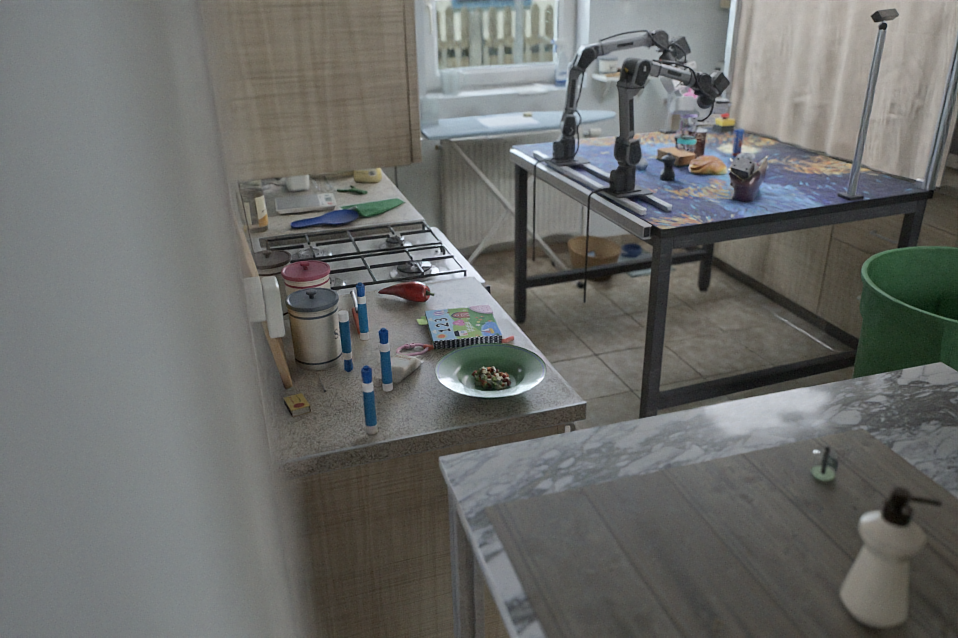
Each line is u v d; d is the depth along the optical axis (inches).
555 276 148.12
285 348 67.99
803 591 38.42
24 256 2.28
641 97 174.12
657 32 114.70
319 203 103.99
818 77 126.07
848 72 120.38
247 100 45.58
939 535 41.87
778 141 142.17
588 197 106.96
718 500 44.81
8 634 2.75
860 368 91.59
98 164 2.97
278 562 6.46
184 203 5.09
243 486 6.07
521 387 58.77
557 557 40.84
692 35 172.05
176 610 3.17
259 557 6.38
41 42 2.28
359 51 46.47
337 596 58.95
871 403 54.01
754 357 135.92
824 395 55.06
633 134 103.76
